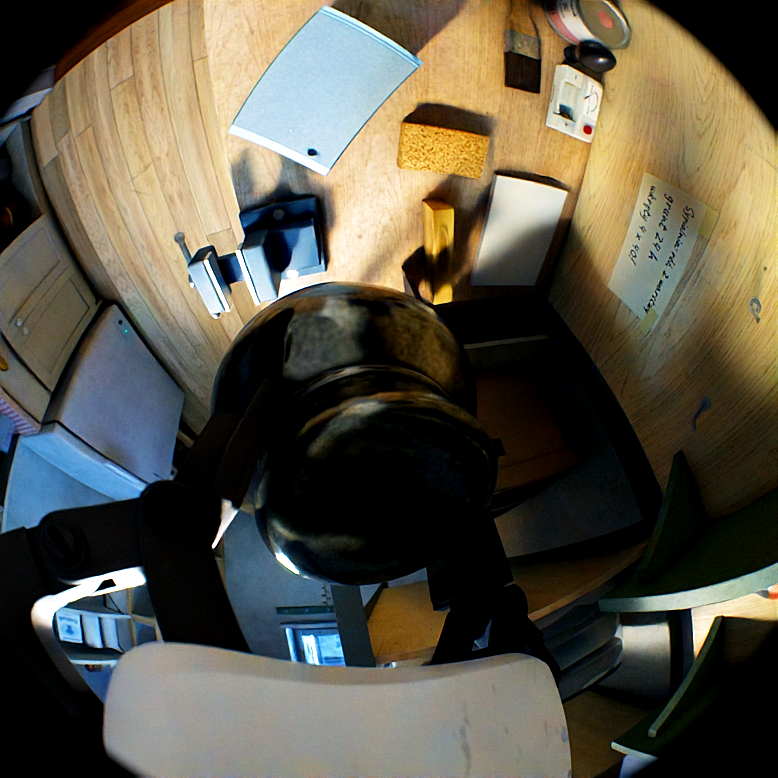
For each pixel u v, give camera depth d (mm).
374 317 91
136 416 1196
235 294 1319
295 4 93
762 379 106
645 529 301
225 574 2000
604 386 436
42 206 429
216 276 291
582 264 393
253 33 115
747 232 84
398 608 558
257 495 61
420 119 251
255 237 287
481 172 294
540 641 60
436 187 333
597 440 466
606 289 353
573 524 541
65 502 844
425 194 340
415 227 381
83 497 1014
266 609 1840
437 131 246
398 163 288
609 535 391
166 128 575
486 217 372
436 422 64
